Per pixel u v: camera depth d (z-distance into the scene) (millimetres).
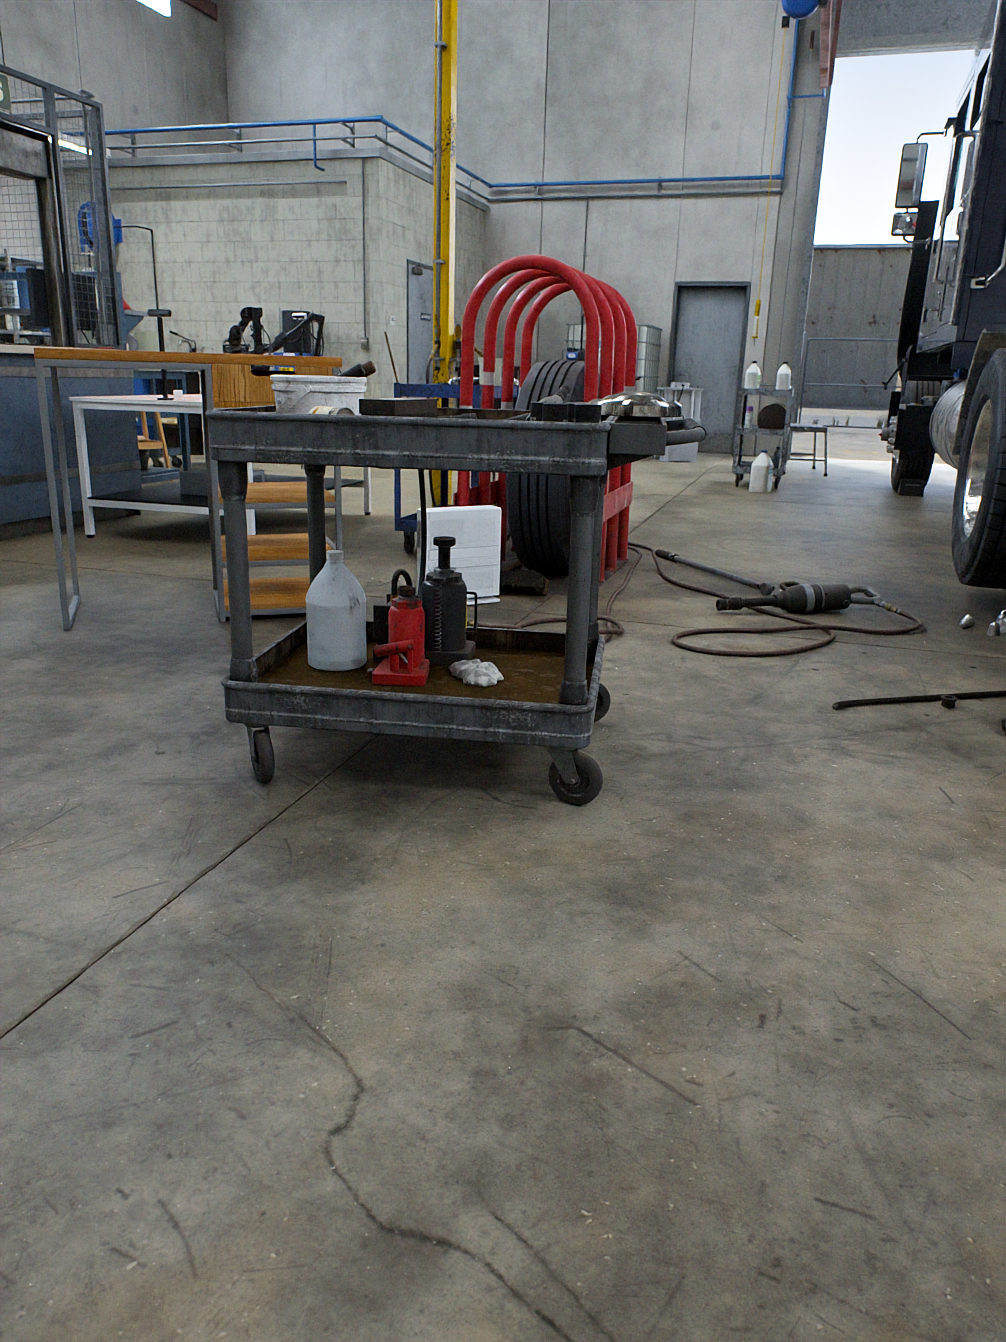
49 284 5616
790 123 11563
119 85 11494
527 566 4686
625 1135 1256
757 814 2199
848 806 2253
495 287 13114
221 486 2106
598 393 4667
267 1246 1083
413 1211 1134
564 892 1844
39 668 3105
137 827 2056
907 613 4031
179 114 12584
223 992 1521
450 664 2596
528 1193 1163
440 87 5363
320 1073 1352
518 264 4042
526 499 4304
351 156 9818
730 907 1807
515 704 2129
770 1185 1184
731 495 8315
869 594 4179
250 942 1656
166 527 5875
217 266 10592
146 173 10545
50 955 1604
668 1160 1218
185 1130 1245
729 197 11972
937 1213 1151
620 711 2853
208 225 10495
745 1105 1314
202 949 1632
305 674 2487
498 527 4087
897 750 2608
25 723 2630
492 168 12710
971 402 4512
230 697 2229
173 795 2214
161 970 1572
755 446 12682
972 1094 1346
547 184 12458
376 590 4341
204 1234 1096
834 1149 1243
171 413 9067
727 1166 1211
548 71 12196
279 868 1903
